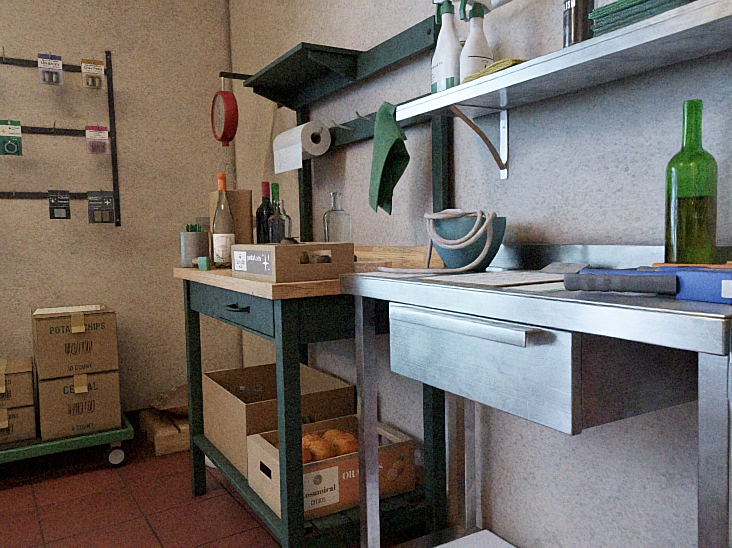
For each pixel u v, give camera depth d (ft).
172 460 8.687
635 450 3.992
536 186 4.606
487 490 5.297
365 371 4.600
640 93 3.820
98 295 9.742
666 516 3.831
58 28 9.293
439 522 5.568
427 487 5.602
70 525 6.844
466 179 5.308
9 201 9.076
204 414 7.367
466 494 5.163
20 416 8.070
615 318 2.501
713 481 2.297
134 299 10.017
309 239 8.219
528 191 4.679
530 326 2.945
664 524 3.847
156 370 10.249
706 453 2.313
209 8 10.407
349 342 7.375
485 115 5.054
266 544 6.290
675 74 3.619
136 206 9.963
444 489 5.580
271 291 4.571
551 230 4.501
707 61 3.455
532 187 4.641
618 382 2.914
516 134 4.758
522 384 3.013
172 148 10.205
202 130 10.441
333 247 4.915
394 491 5.601
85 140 9.543
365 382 4.605
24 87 9.106
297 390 4.785
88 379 8.273
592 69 3.676
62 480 8.108
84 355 8.226
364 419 4.621
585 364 2.792
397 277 4.099
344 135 6.920
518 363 3.028
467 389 3.388
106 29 9.622
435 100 4.364
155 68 10.012
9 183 9.065
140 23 9.867
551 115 4.444
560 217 4.421
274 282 4.680
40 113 9.223
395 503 5.448
